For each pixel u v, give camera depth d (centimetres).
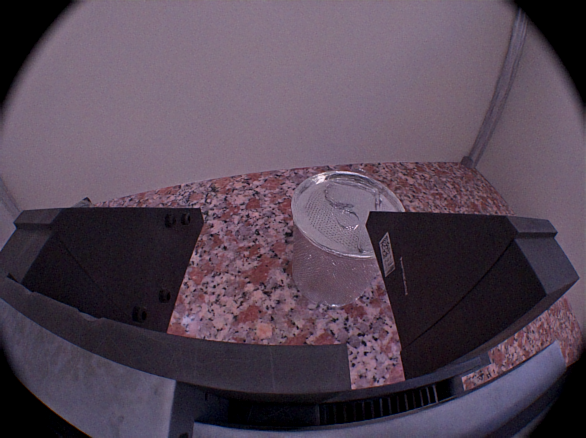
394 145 49.0
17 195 27.9
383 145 48.5
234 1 21.2
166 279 8.0
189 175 43.6
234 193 42.9
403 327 7.6
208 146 40.0
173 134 35.9
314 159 48.1
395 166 51.8
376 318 27.8
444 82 36.7
